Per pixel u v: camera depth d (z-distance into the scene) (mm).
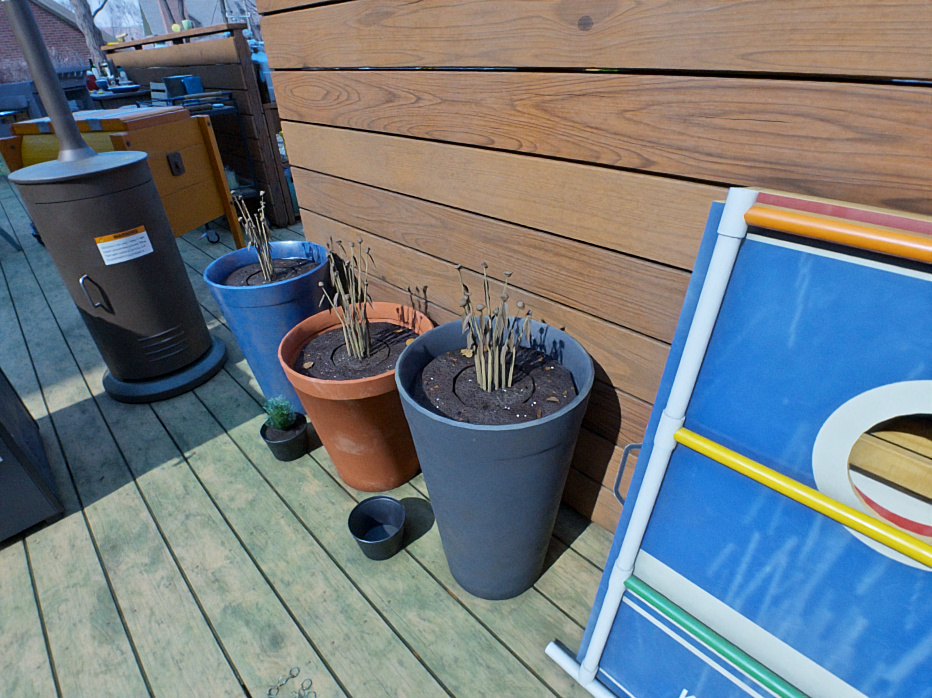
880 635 562
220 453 1540
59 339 2208
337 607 1102
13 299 2613
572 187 882
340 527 1288
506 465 792
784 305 549
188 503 1371
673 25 657
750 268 565
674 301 829
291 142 1559
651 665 837
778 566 632
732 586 687
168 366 1772
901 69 513
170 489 1418
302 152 1534
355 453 1263
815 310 529
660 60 688
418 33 991
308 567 1191
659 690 838
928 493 524
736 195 530
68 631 1063
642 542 782
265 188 3304
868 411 517
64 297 2604
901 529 529
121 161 1488
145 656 1016
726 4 604
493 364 975
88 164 1446
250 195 3276
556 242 960
